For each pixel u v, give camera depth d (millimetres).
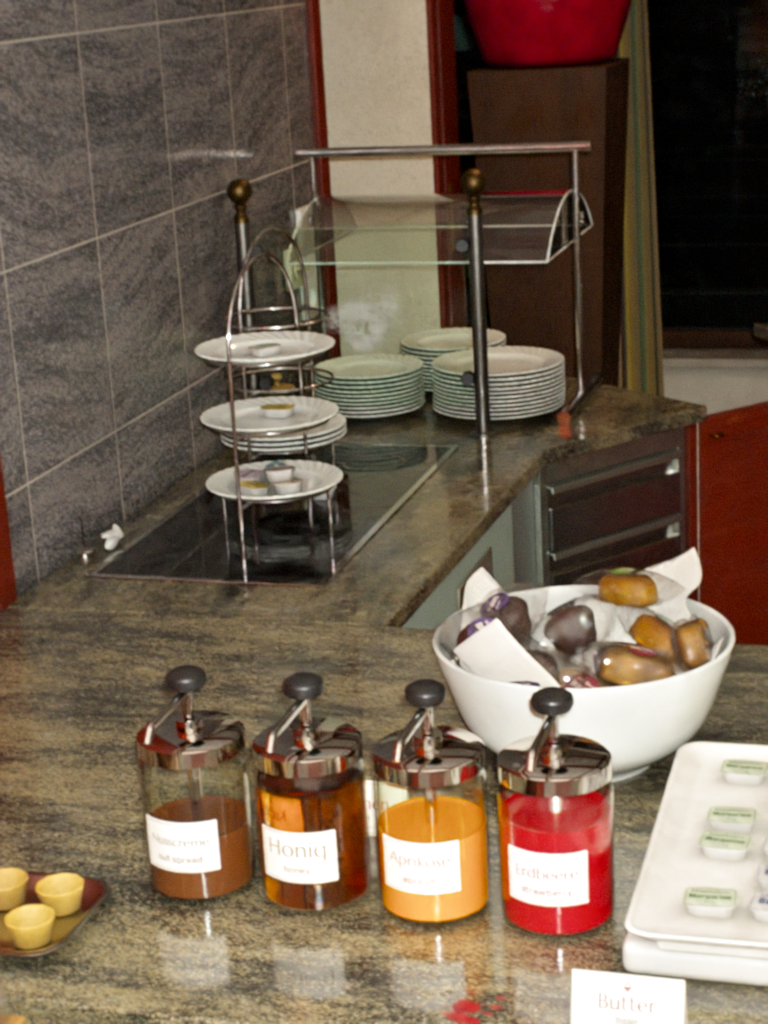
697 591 3668
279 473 2841
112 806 2001
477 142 4890
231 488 2887
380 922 1732
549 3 4699
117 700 2289
